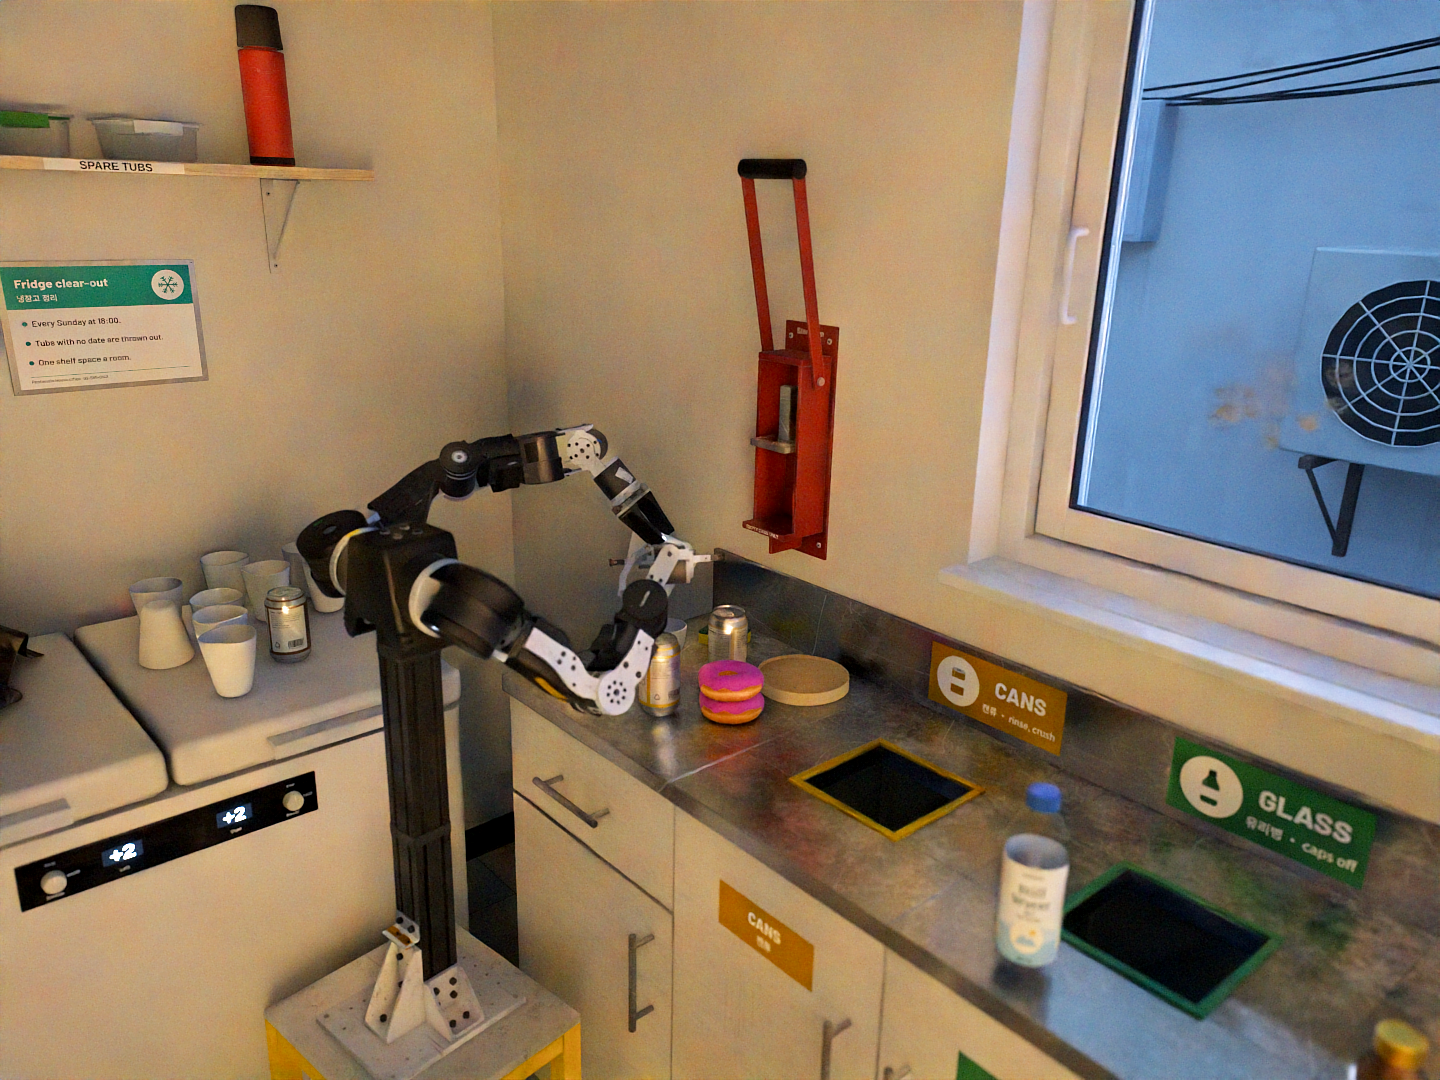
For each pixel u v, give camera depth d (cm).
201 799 164.9
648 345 218.2
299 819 176.2
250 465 227.5
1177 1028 111.8
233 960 174.8
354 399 238.4
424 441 251.6
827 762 159.4
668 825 158.0
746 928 148.1
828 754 162.6
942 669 173.9
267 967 179.0
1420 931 127.9
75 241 198.3
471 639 135.9
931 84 157.7
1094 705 154.4
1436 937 126.8
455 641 138.2
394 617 143.8
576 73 219.5
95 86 194.8
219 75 206.8
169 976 168.6
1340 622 137.7
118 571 216.1
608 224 220.7
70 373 202.1
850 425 181.4
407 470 250.6
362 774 181.6
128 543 216.0
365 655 192.3
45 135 191.9
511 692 184.6
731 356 200.3
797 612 197.2
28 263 194.1
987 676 167.5
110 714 169.9
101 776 154.5
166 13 199.1
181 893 166.5
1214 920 129.9
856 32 166.0
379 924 191.1
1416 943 125.8
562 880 185.5
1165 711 148.2
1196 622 147.6
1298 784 135.0
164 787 160.7
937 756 162.9
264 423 227.2
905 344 169.7
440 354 249.0
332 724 172.9
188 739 162.9
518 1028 167.9
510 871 284.5
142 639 185.1
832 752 163.2
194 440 219.2
